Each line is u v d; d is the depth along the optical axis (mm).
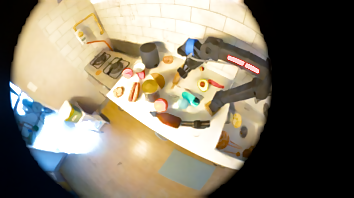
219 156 327
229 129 519
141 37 838
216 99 378
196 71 653
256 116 381
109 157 1168
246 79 426
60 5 508
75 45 862
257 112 359
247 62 166
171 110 555
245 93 220
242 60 179
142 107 608
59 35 665
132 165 1058
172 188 749
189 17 440
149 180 891
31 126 1590
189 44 320
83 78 1130
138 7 575
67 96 1009
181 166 914
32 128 1560
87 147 1299
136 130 1334
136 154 1141
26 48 418
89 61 1099
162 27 619
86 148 1290
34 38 457
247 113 457
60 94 916
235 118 537
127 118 1463
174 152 1046
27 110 1340
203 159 878
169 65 736
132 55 1170
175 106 562
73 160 1172
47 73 707
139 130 1325
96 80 995
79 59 974
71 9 624
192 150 402
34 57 528
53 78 785
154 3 487
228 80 545
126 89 707
